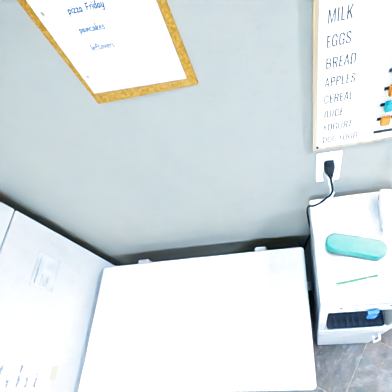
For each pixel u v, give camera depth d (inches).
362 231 31.22
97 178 31.80
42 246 37.42
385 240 30.33
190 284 41.22
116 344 39.87
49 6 17.24
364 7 17.40
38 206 36.53
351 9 17.47
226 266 41.21
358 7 17.39
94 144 27.29
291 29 18.74
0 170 30.37
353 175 32.39
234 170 31.17
